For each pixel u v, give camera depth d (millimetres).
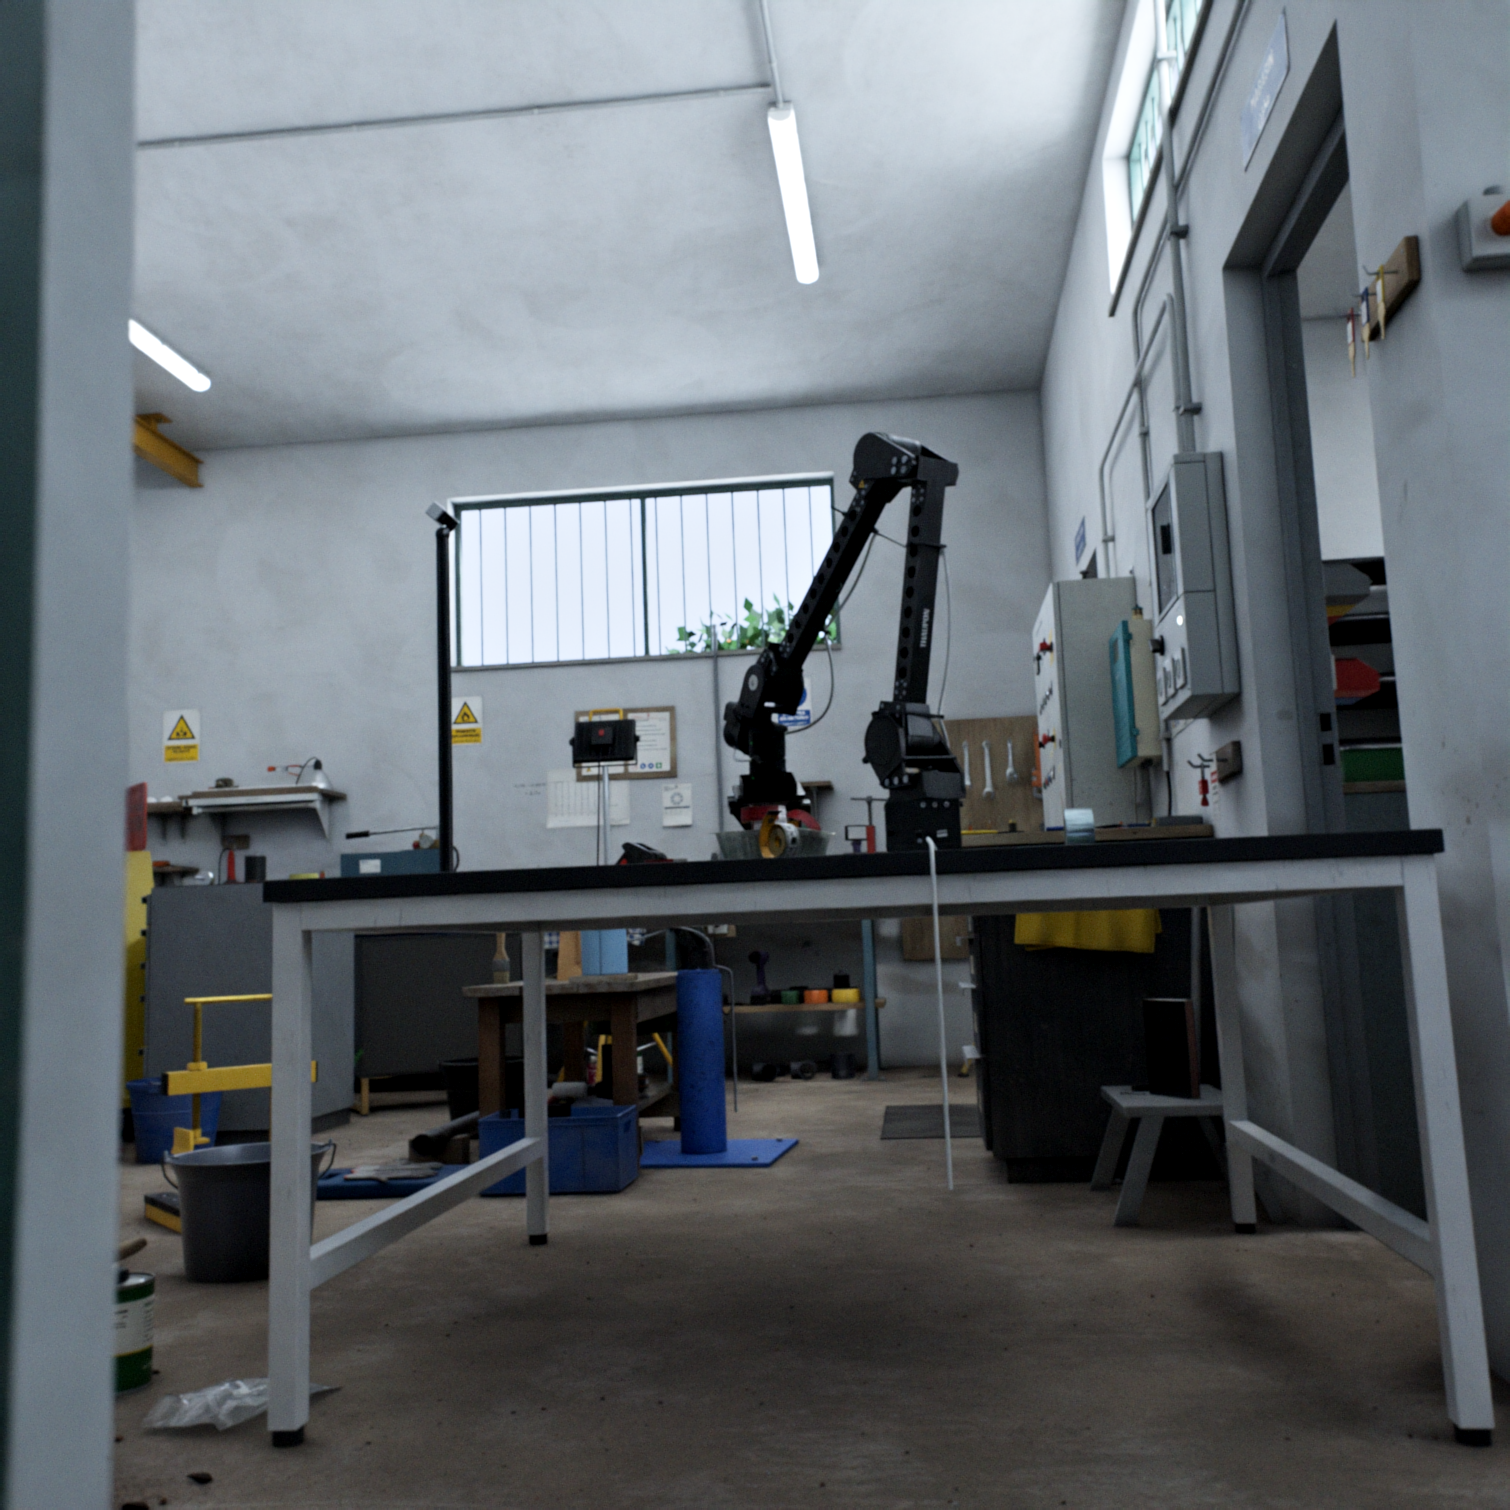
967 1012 7048
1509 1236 1939
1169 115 3678
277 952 1973
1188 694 3333
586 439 7622
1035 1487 1654
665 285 6085
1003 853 1873
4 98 366
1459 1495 1596
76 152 489
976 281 6161
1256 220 3071
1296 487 3173
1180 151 3677
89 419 487
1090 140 5107
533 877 1937
